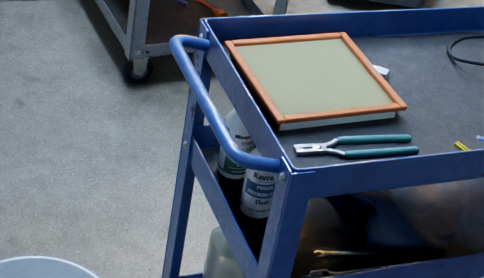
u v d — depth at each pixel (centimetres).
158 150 299.5
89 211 272.7
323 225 198.6
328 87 188.5
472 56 212.2
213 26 195.5
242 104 178.3
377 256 194.0
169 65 337.7
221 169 205.2
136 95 320.4
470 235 203.7
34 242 259.6
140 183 285.8
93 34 345.1
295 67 192.0
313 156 173.9
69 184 280.2
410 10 211.7
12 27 339.7
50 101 309.8
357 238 197.3
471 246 201.3
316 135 179.1
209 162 208.5
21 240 259.3
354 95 187.9
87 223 268.7
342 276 179.4
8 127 295.9
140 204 278.6
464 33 219.8
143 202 279.5
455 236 202.8
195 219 277.6
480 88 202.1
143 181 286.8
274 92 183.8
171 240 221.2
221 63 186.4
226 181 204.4
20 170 281.3
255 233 193.2
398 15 211.3
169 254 223.3
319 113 179.1
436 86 199.8
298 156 173.1
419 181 172.7
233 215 196.3
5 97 307.4
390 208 195.9
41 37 337.9
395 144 181.1
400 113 189.6
